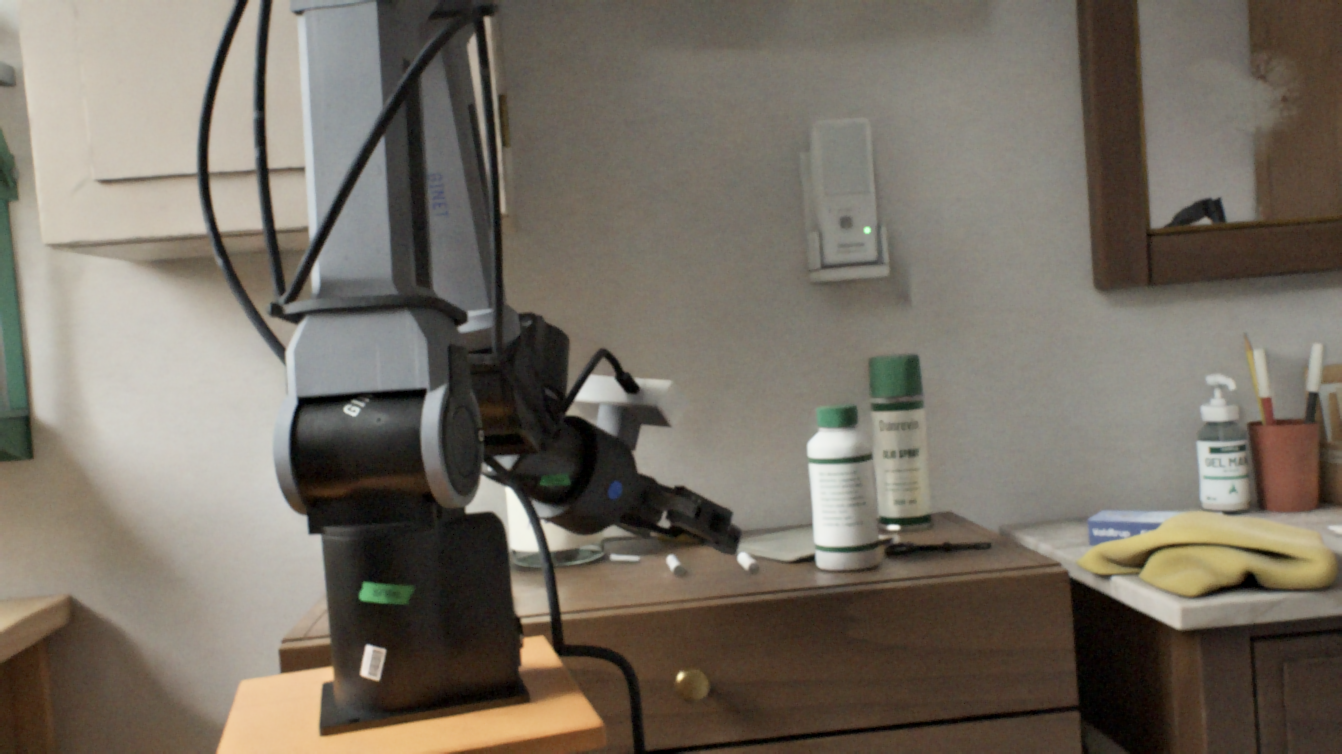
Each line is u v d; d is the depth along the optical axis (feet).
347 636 1.801
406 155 1.847
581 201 3.845
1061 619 3.003
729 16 3.865
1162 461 4.033
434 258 2.277
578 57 3.829
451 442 1.801
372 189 1.823
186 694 3.792
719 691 2.937
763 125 3.886
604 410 2.828
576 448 2.608
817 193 3.776
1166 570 3.030
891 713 2.974
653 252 3.869
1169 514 3.515
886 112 3.918
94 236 3.131
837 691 2.961
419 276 1.863
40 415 3.728
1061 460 4.005
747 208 3.890
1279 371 4.057
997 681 2.994
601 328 3.863
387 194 1.820
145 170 3.127
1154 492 4.035
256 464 3.787
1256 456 3.864
